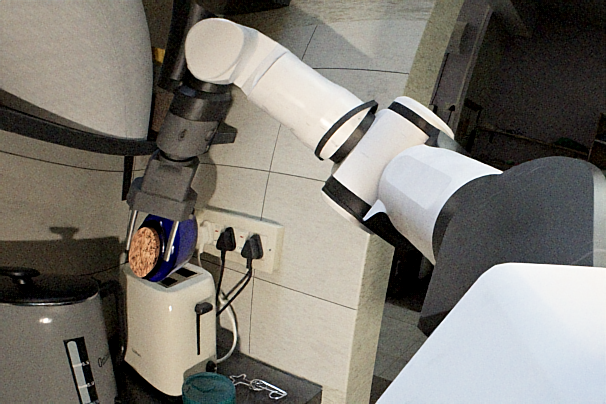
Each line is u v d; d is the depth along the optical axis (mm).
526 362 102
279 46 389
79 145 373
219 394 618
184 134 336
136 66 410
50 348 384
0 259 477
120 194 595
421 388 124
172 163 359
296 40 668
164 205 385
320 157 466
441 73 3749
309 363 853
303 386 832
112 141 400
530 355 103
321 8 642
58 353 390
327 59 678
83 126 390
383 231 442
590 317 116
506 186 267
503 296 132
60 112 379
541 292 130
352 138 438
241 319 850
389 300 3902
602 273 158
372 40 661
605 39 4161
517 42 4292
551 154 4614
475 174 334
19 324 365
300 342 843
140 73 416
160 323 578
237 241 765
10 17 354
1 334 362
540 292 130
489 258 233
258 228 753
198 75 296
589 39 4185
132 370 621
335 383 856
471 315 136
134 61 406
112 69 391
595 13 3740
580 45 4220
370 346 923
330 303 810
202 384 620
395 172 412
